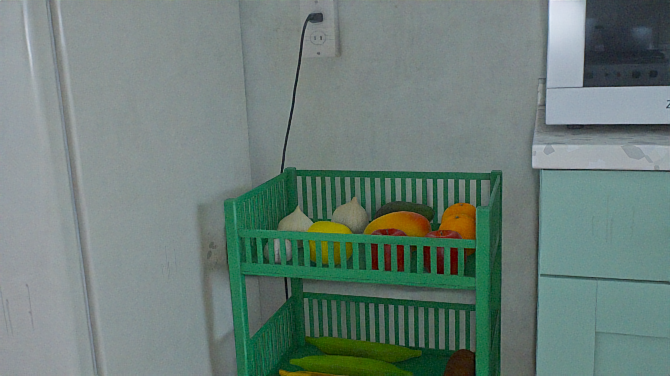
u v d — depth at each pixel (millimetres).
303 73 1389
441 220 1255
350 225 1291
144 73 1036
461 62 1291
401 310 1440
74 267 890
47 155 840
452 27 1281
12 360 924
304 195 1396
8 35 811
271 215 1307
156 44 1066
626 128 915
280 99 1417
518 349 1381
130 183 1007
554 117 878
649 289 829
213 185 1261
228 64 1310
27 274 883
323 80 1380
